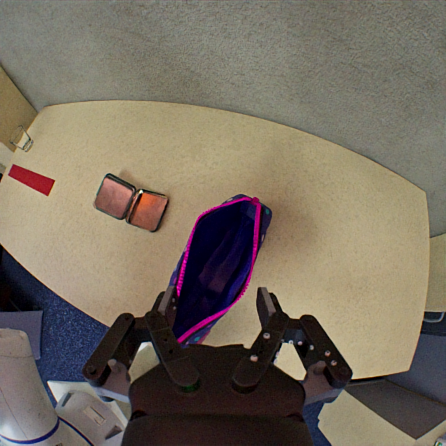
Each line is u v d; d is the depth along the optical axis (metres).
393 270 0.298
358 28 0.133
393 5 0.070
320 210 0.323
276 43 0.208
